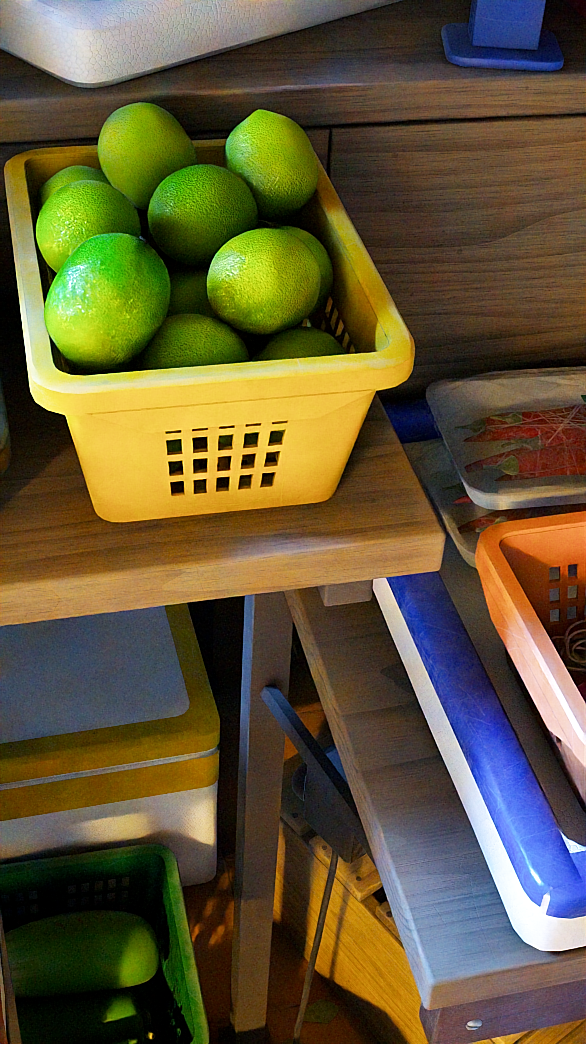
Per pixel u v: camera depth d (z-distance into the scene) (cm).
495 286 86.9
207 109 74.9
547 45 80.6
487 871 67.1
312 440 62.8
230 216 65.1
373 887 131.4
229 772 166.5
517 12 78.4
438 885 66.3
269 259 60.0
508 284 87.0
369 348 62.8
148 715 138.1
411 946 64.6
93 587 61.8
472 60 78.5
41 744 134.4
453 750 69.9
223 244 65.5
